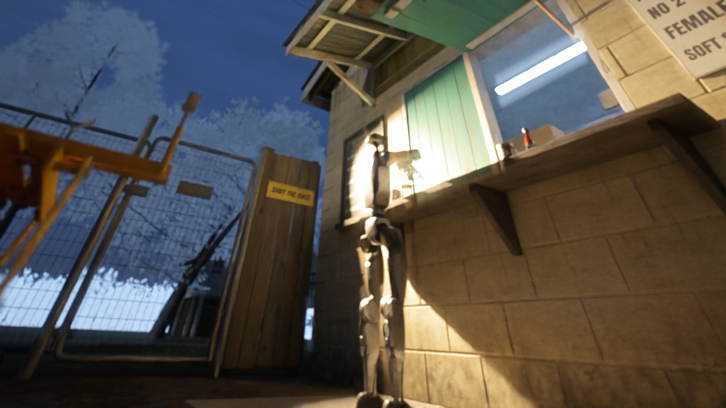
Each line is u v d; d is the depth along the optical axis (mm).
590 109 4164
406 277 1677
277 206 3315
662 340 1160
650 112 1196
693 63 1381
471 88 2395
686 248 1200
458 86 2529
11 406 1276
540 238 1615
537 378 1406
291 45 3120
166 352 3957
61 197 500
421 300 2030
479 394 1564
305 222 3382
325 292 2856
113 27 16887
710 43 1361
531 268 1595
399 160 2069
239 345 2560
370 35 3381
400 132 2879
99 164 649
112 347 4379
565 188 1612
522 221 1719
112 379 2074
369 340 1634
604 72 1678
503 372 1518
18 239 699
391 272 1677
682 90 1391
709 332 1083
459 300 1829
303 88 4678
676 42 1460
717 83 1308
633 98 1527
